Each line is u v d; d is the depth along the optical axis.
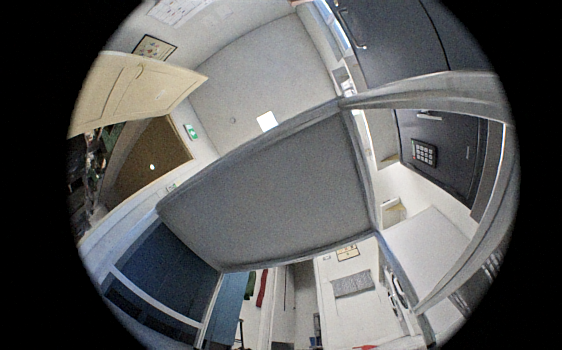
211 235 0.831
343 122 0.515
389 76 0.285
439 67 0.132
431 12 0.064
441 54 0.111
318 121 0.531
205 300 0.785
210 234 0.827
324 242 0.833
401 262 0.707
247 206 0.712
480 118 0.157
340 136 0.555
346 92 1.232
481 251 0.066
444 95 0.095
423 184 0.976
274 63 1.994
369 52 0.297
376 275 1.602
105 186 2.726
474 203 0.236
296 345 1.731
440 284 0.155
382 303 1.207
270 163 0.609
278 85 2.162
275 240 0.825
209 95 2.191
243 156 0.551
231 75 2.058
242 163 0.609
